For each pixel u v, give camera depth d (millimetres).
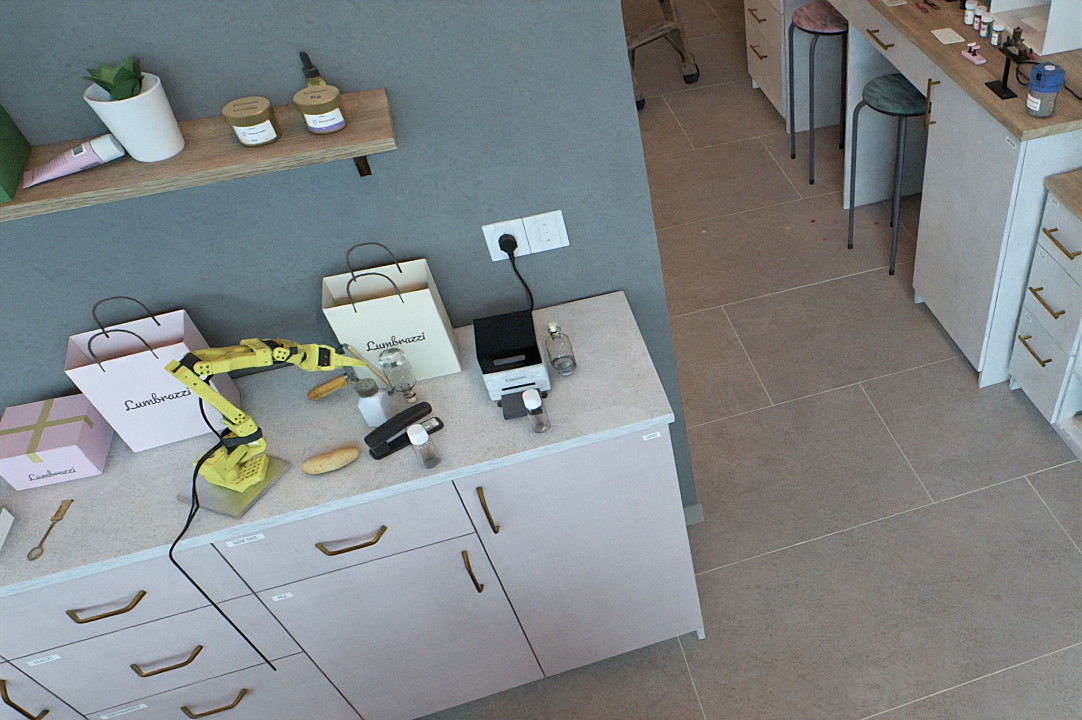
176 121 1434
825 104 4310
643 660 2462
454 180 1750
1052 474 2883
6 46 1364
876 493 2842
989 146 2603
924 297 3331
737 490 2860
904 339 3333
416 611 1972
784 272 3618
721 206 3943
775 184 4055
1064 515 2771
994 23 2699
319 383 1864
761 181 4074
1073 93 2525
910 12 2923
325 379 1872
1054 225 2576
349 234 1756
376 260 1813
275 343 1631
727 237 3786
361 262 1805
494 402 1818
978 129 2634
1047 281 2693
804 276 3598
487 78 1636
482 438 1751
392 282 1684
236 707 1996
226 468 1630
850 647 2478
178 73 1465
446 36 1563
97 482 1692
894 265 3558
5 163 1369
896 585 2611
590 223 1919
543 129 1738
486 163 1748
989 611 2547
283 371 1890
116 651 1750
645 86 4708
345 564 1794
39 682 1739
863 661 2448
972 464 2917
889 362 3250
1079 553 2675
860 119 3620
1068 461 2919
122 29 1398
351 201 1711
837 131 4362
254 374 1886
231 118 1414
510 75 1646
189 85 1483
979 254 2841
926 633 2503
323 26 1488
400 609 1949
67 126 1465
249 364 1584
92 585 1614
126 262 1650
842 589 2604
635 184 1890
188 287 1722
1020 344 2952
